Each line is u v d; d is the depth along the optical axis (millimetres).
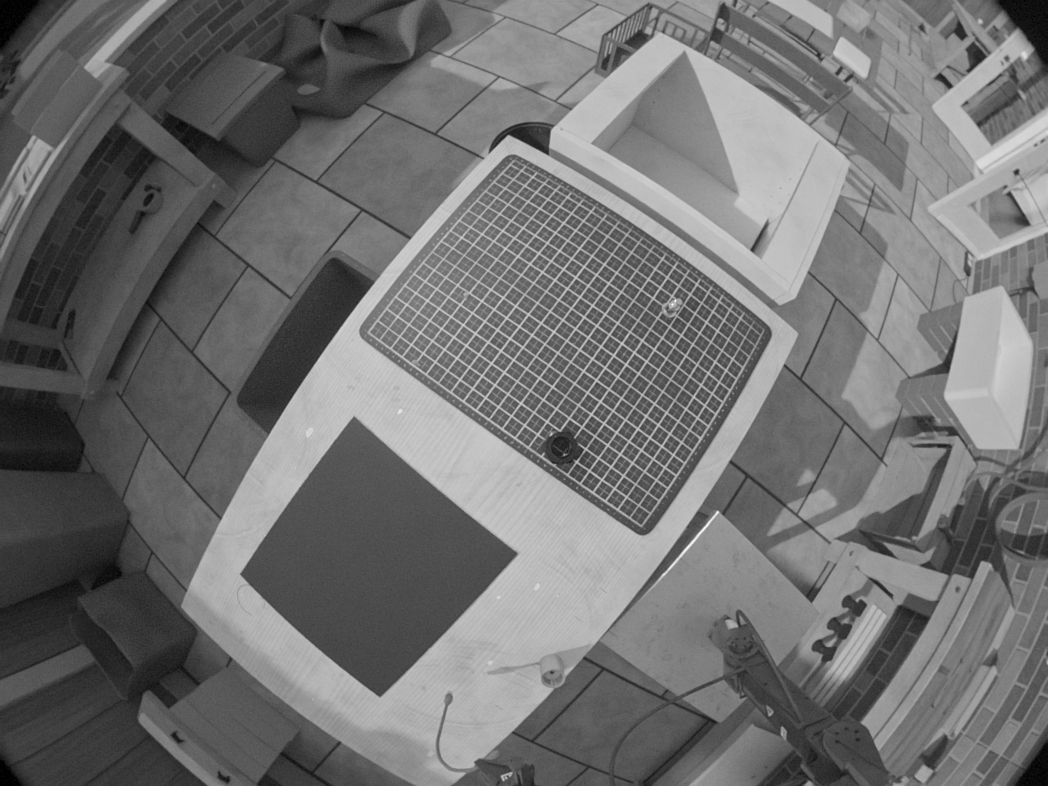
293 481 615
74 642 865
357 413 623
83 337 1141
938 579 742
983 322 935
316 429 621
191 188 1183
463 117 1432
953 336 1194
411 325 630
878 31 1572
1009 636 514
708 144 924
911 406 1290
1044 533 561
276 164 1423
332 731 578
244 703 1160
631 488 611
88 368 1131
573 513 611
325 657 591
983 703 454
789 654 1090
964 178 1457
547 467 614
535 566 605
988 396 836
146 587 1220
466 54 1464
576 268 636
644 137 1031
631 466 613
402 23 1306
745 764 1001
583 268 636
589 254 638
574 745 1248
